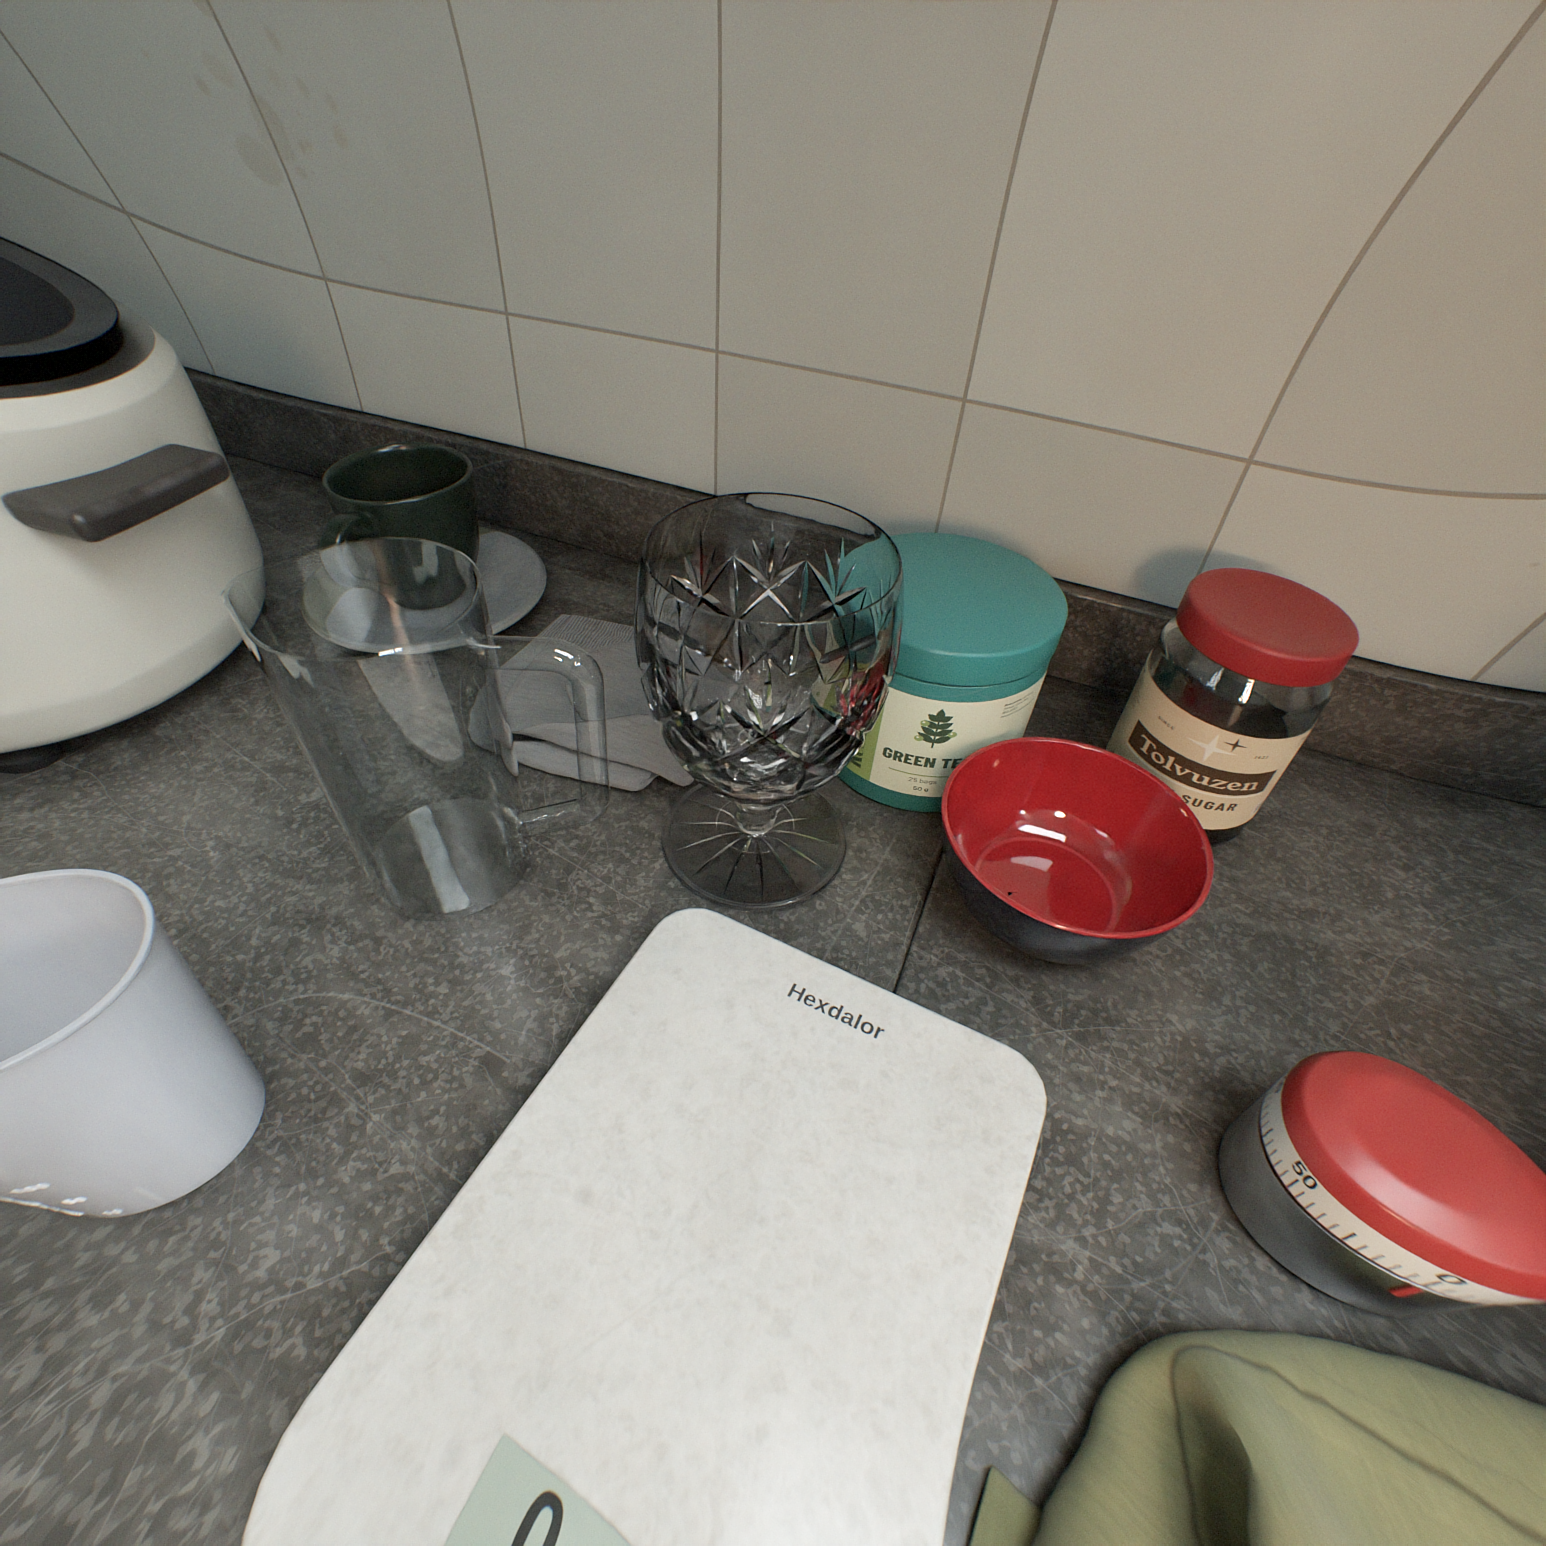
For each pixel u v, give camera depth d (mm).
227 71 497
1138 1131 310
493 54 427
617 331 494
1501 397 362
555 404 544
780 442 499
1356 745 466
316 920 359
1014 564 411
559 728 420
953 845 336
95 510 346
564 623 526
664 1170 274
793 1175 275
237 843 387
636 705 460
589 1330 239
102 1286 261
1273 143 339
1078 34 340
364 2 443
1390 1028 347
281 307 581
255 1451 235
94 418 364
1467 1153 249
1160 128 345
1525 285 345
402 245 512
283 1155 286
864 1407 229
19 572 360
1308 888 402
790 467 507
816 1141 284
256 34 478
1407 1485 238
